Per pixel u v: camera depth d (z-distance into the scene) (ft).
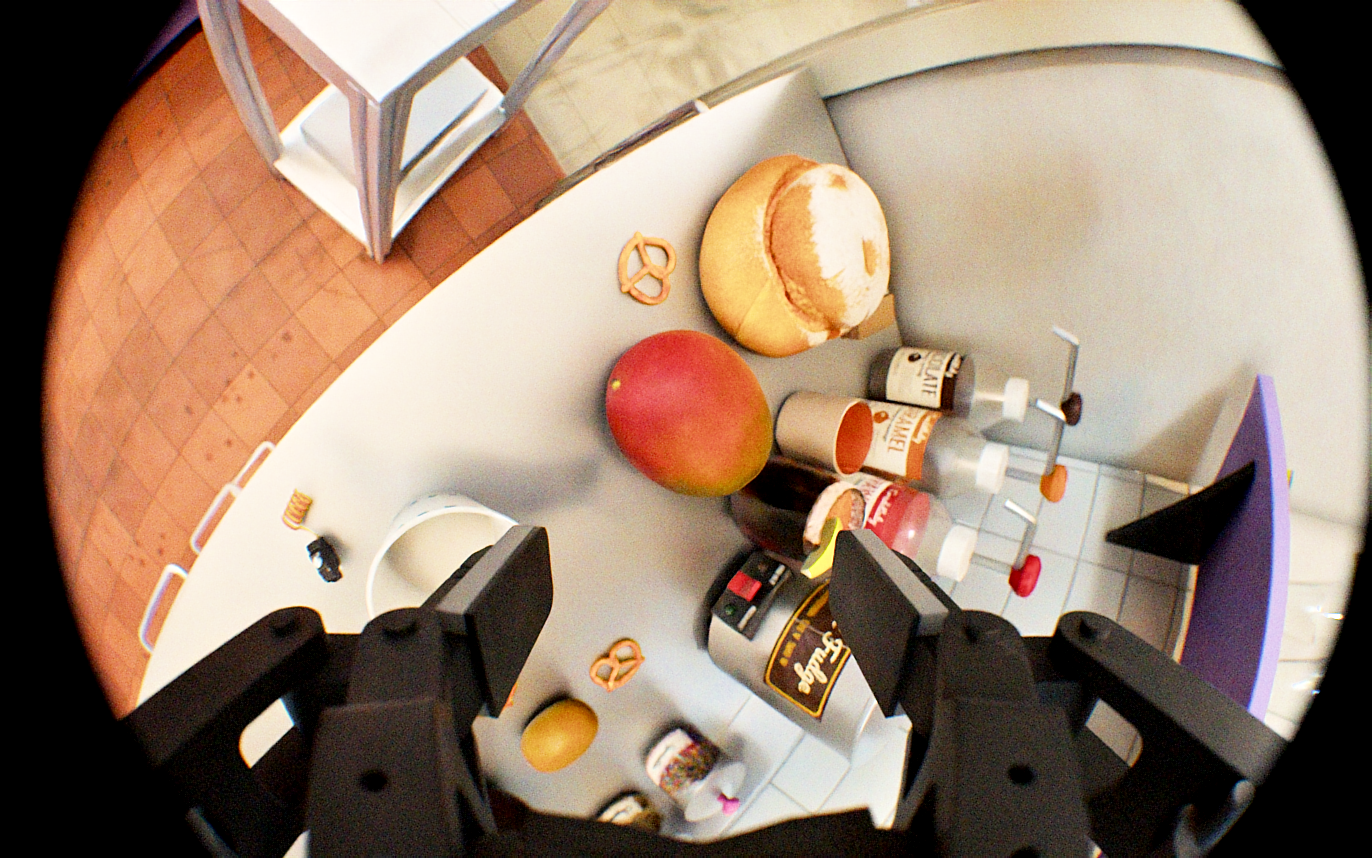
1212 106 0.519
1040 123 1.018
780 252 1.094
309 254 2.357
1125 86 0.721
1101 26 0.617
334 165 1.956
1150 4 0.441
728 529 1.439
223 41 0.565
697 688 1.486
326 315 2.540
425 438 0.787
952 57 1.013
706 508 1.353
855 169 1.634
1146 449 1.478
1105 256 1.155
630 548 1.180
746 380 0.950
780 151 1.316
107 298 1.089
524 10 0.901
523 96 2.465
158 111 0.974
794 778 1.470
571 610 1.078
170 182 1.340
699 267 1.145
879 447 1.594
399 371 0.733
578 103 3.522
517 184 3.351
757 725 1.630
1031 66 0.899
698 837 1.326
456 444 0.832
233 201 1.819
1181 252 0.910
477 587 0.203
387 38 0.611
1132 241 1.039
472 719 0.171
